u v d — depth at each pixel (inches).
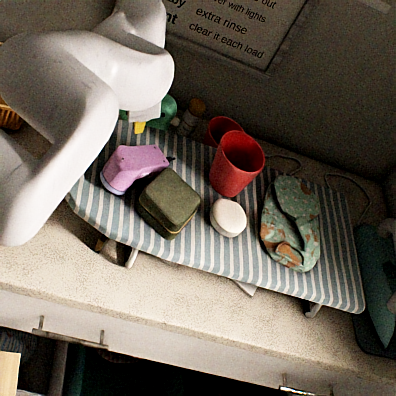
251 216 53.79
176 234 48.24
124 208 48.35
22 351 73.02
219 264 49.34
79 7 56.57
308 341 54.78
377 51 59.95
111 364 80.17
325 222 57.47
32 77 25.85
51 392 71.34
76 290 47.80
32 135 54.21
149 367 82.22
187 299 51.74
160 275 51.90
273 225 52.82
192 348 53.04
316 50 59.87
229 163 50.59
